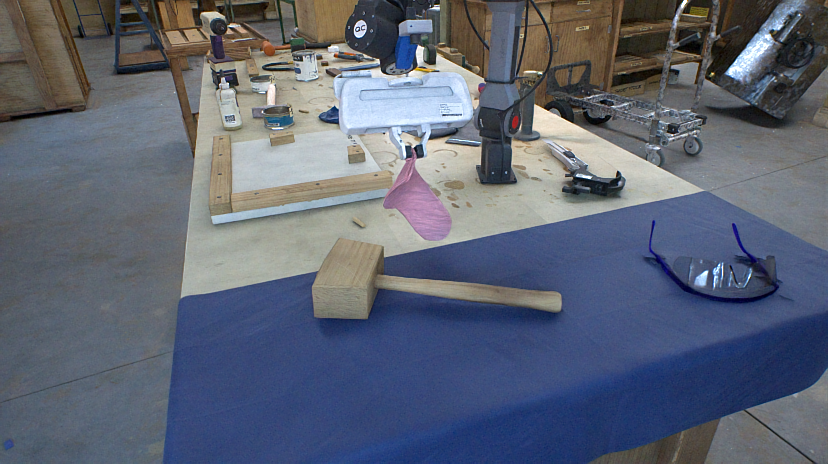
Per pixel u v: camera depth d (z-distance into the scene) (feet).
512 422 1.972
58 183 11.216
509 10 3.252
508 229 3.115
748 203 9.320
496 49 3.399
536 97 13.591
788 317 2.325
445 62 7.196
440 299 2.537
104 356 6.429
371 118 2.447
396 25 2.629
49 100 15.624
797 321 2.308
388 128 2.567
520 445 2.053
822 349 2.442
